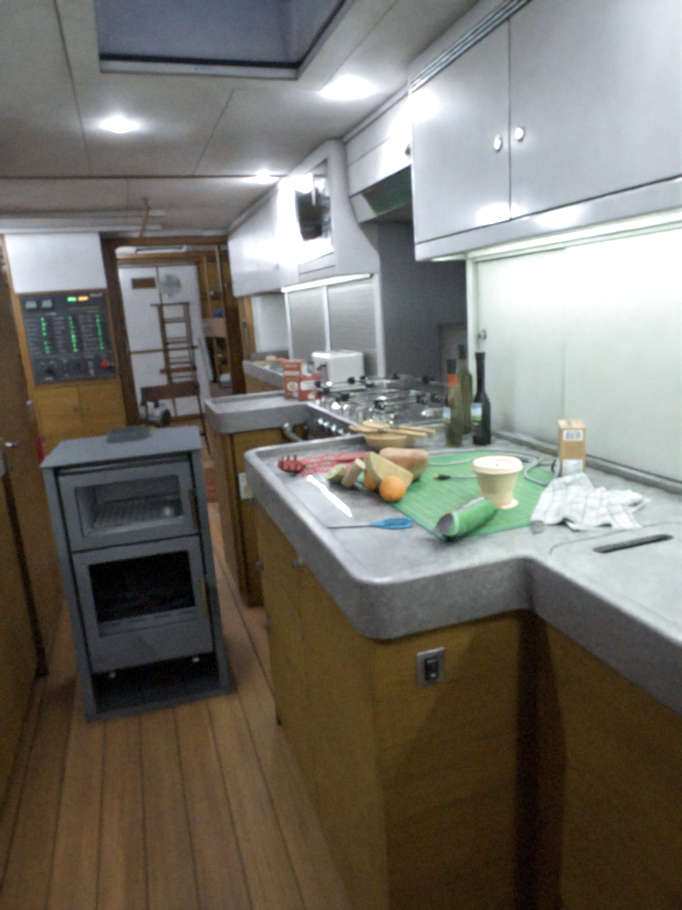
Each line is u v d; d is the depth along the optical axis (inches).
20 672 87.93
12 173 116.47
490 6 59.24
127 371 210.98
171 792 75.03
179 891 62.06
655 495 55.24
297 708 69.04
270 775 76.66
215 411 112.34
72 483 82.21
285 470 70.10
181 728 86.54
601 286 61.13
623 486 58.32
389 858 44.26
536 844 47.18
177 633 89.96
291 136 104.58
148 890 62.40
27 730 88.41
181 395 200.91
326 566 46.28
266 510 66.93
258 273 174.68
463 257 82.61
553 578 39.49
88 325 200.00
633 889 37.21
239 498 115.40
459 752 44.36
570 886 43.58
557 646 41.12
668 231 52.93
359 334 129.10
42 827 71.15
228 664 101.45
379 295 115.57
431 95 71.72
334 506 58.38
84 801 74.58
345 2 61.33
